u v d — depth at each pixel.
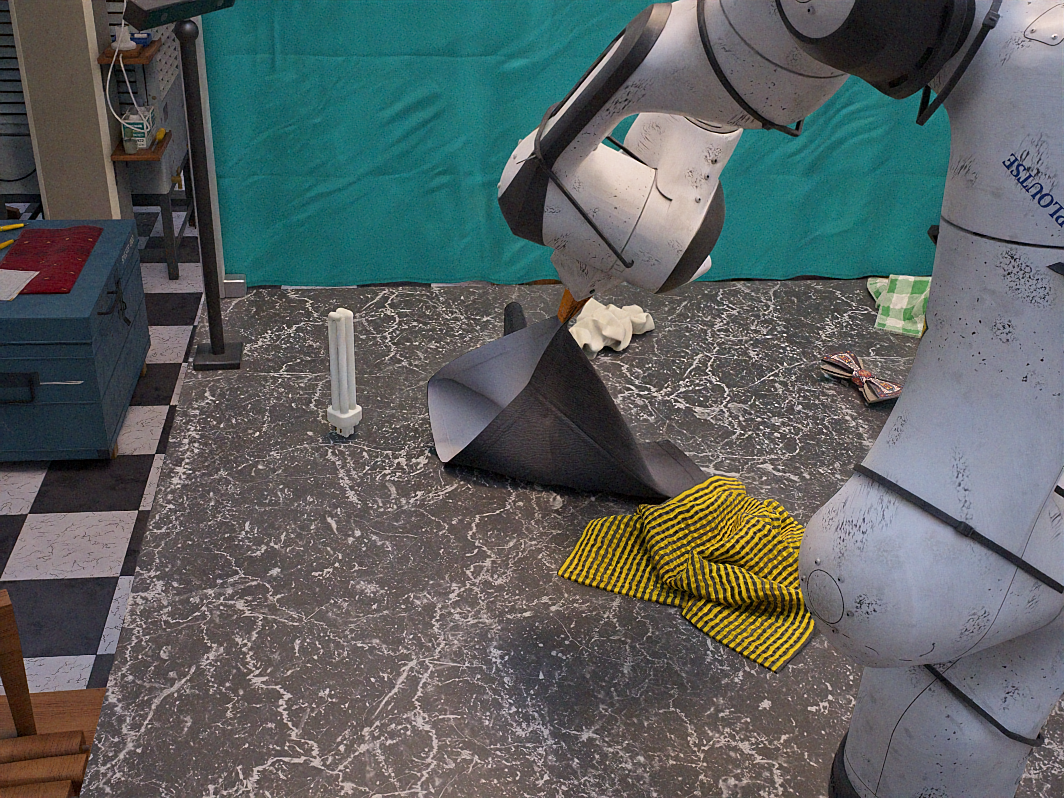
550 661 1.063
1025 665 0.694
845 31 0.576
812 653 1.088
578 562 1.186
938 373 0.618
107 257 2.938
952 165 0.600
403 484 1.305
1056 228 0.556
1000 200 0.567
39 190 3.667
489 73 1.653
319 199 1.696
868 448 1.420
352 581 1.151
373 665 1.047
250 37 1.576
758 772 0.957
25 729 1.667
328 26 1.577
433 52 1.623
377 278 1.780
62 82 3.248
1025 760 0.720
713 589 1.123
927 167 1.812
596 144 0.882
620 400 1.496
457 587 1.150
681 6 0.792
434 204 1.732
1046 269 0.564
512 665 1.056
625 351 1.619
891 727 0.718
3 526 2.646
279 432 1.390
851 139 1.781
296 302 1.710
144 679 1.018
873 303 1.803
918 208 1.844
